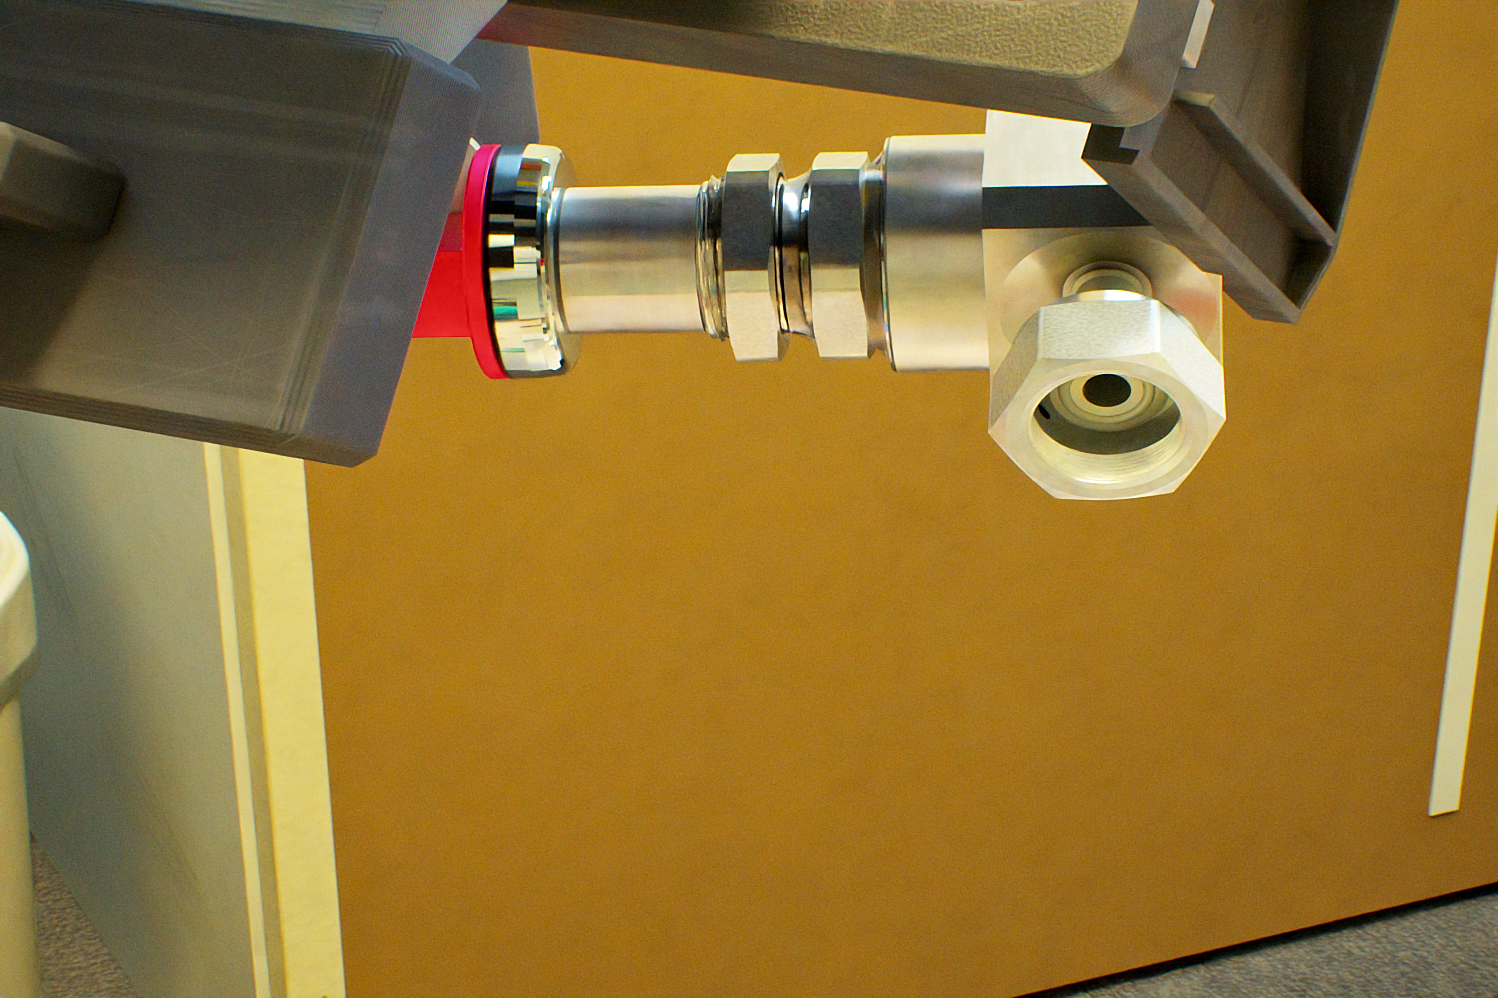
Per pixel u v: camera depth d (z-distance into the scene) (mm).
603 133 1755
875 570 1956
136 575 1939
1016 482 1962
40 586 2145
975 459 1943
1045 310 393
